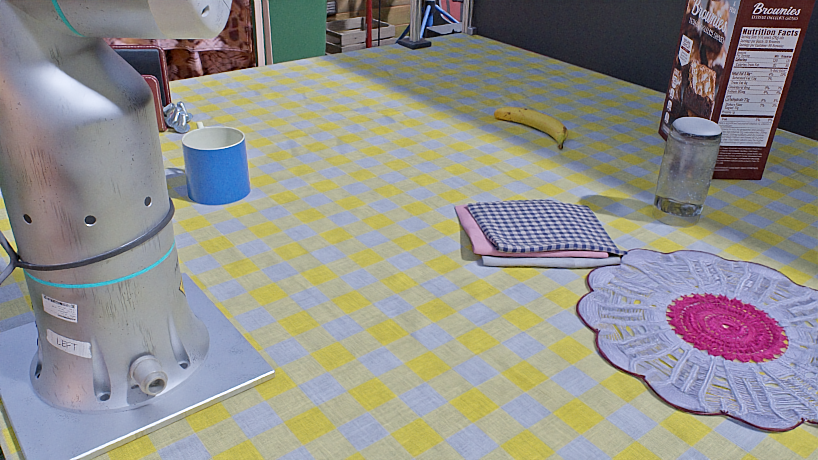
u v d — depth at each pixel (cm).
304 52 366.4
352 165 109.7
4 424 60.3
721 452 60.1
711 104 105.5
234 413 62.3
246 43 220.9
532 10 168.4
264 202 97.9
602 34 154.7
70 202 52.6
